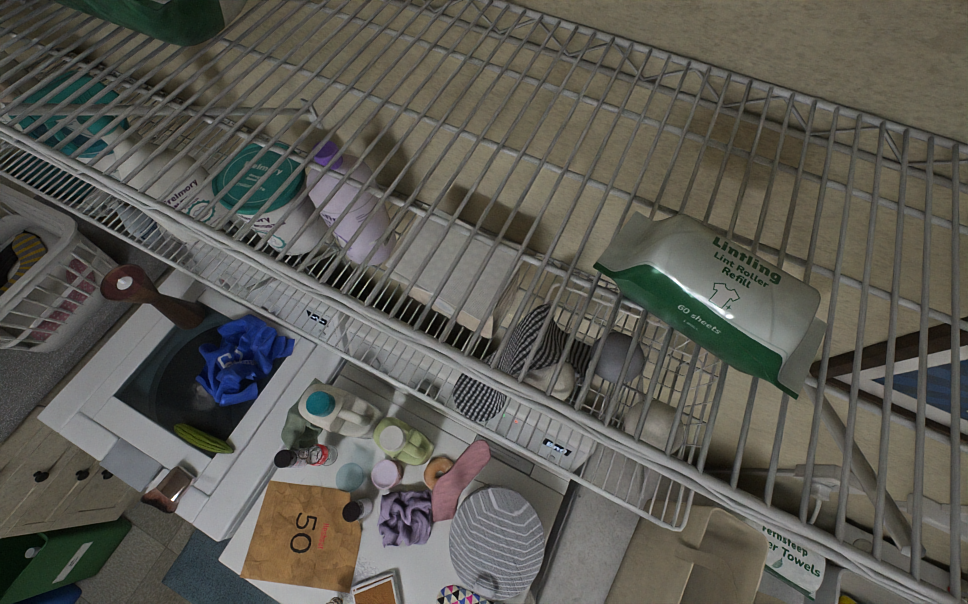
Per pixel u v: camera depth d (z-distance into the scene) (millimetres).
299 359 1164
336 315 1051
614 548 1027
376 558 963
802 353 183
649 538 935
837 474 807
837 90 279
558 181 251
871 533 1092
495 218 626
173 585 1675
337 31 313
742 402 773
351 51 465
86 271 1138
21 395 1117
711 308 172
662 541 870
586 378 200
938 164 283
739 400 771
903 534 199
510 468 1050
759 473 1066
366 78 492
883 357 458
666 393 919
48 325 1192
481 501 889
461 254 229
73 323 1172
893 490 792
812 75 278
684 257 174
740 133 335
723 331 174
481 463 1046
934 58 242
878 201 253
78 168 255
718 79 308
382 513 960
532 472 1046
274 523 991
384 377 560
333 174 257
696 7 276
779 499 1233
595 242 558
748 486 1273
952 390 200
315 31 313
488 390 544
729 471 1186
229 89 285
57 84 423
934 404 501
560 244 603
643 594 825
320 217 617
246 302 604
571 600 980
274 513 1000
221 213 645
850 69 265
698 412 927
